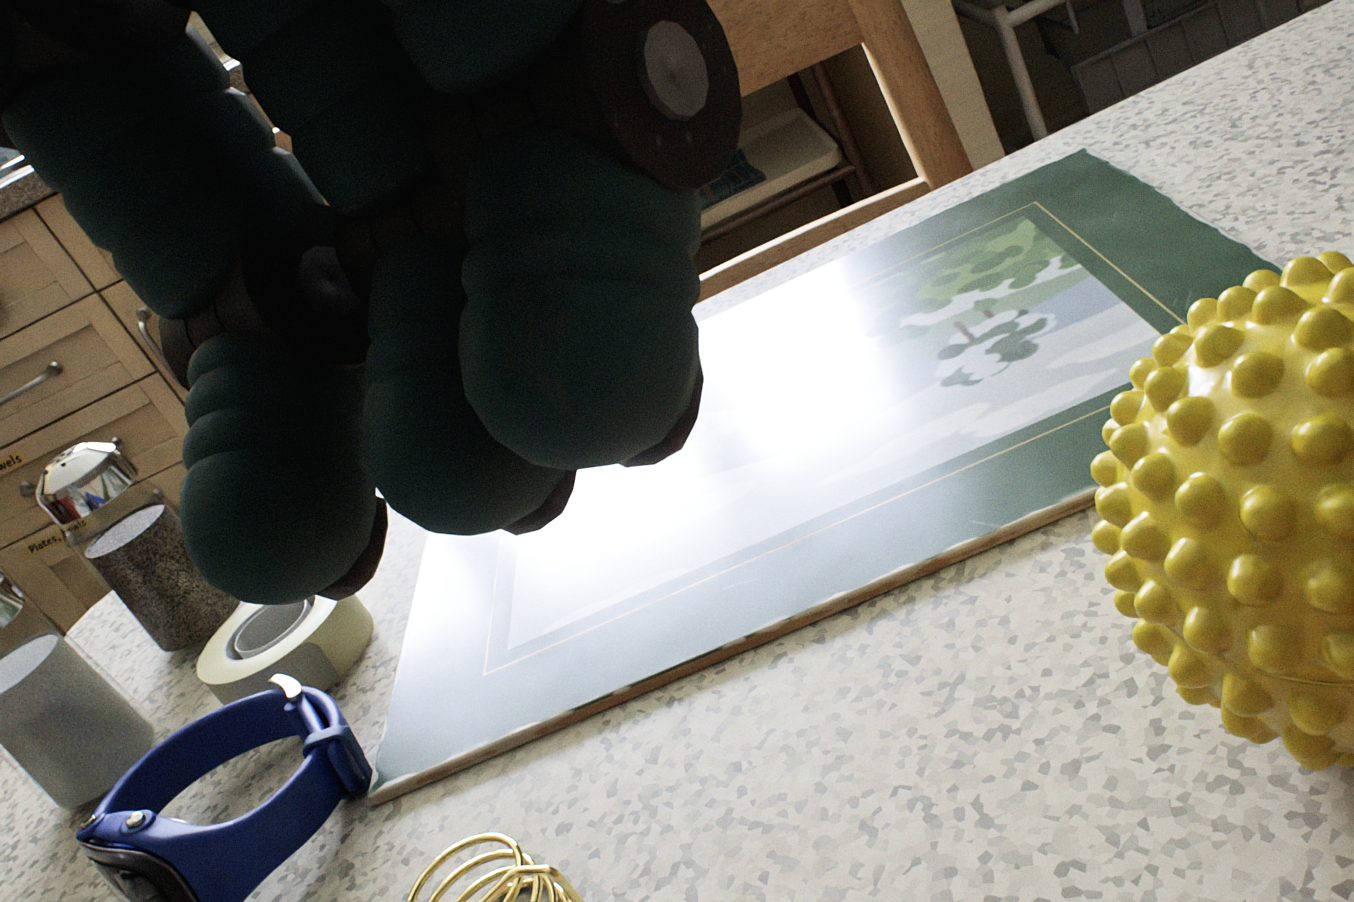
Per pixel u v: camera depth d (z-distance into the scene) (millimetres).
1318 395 172
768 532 343
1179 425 184
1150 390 194
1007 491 310
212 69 76
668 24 59
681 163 59
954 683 267
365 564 76
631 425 57
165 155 72
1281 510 169
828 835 247
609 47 56
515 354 55
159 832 297
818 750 268
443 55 57
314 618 390
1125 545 192
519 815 294
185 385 80
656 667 312
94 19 70
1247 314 192
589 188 56
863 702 275
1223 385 184
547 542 395
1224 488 178
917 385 375
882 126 1905
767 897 240
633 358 56
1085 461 306
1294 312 184
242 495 71
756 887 244
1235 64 489
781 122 2131
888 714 268
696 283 61
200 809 360
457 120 60
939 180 777
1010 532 298
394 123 67
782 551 332
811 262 511
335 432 75
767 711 286
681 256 59
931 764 251
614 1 56
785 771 267
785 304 474
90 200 73
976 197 480
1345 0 495
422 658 368
